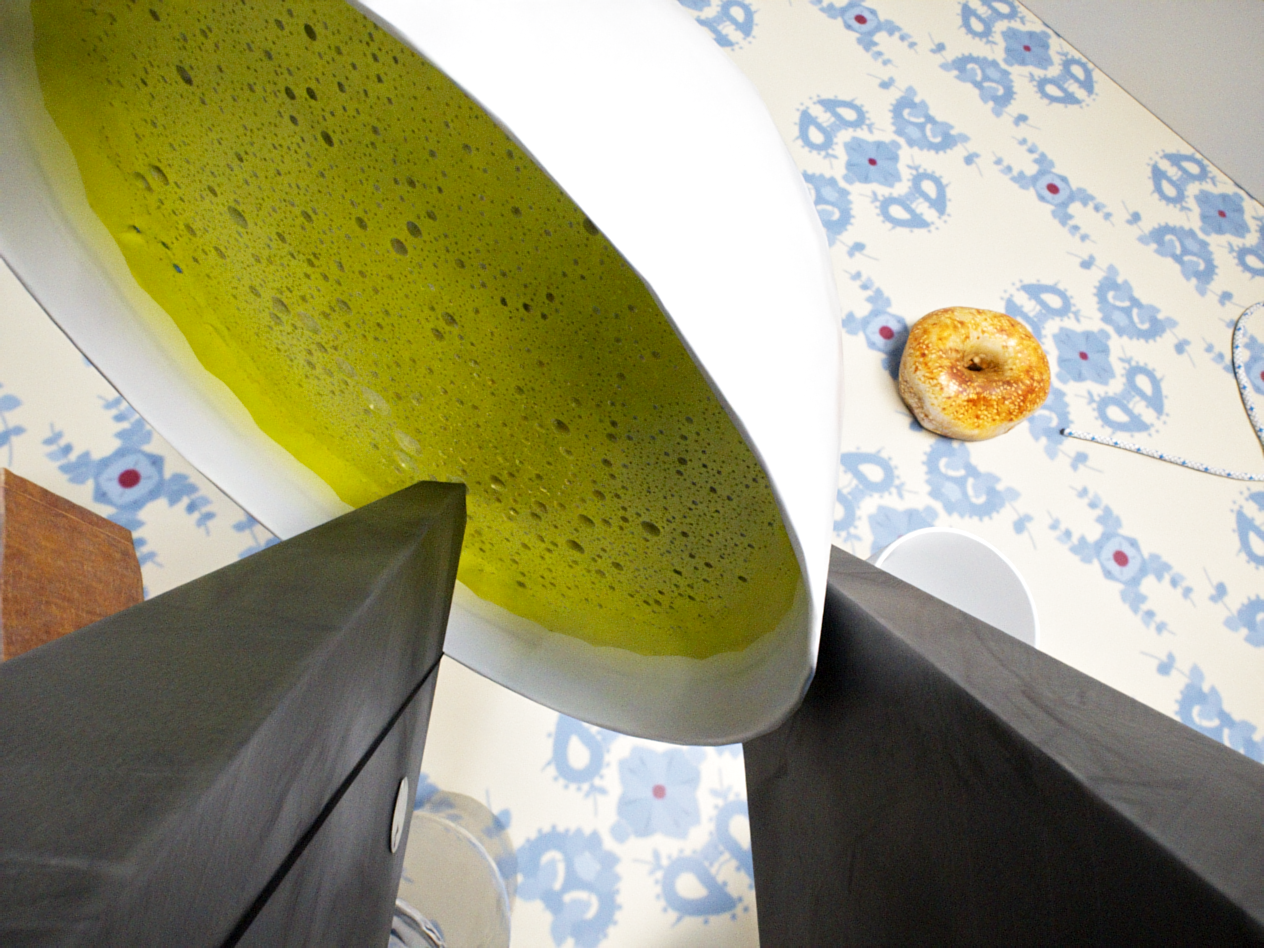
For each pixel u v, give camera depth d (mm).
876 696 65
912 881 56
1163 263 521
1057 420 463
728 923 342
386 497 94
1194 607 433
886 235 492
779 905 83
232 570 58
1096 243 518
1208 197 550
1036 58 573
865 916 63
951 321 432
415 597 76
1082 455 457
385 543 71
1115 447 463
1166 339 498
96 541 319
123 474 368
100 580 315
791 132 510
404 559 68
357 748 57
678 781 359
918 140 525
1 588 253
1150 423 473
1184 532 450
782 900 82
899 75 544
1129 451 463
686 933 338
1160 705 410
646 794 355
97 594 311
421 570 78
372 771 63
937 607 73
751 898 347
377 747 64
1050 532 436
